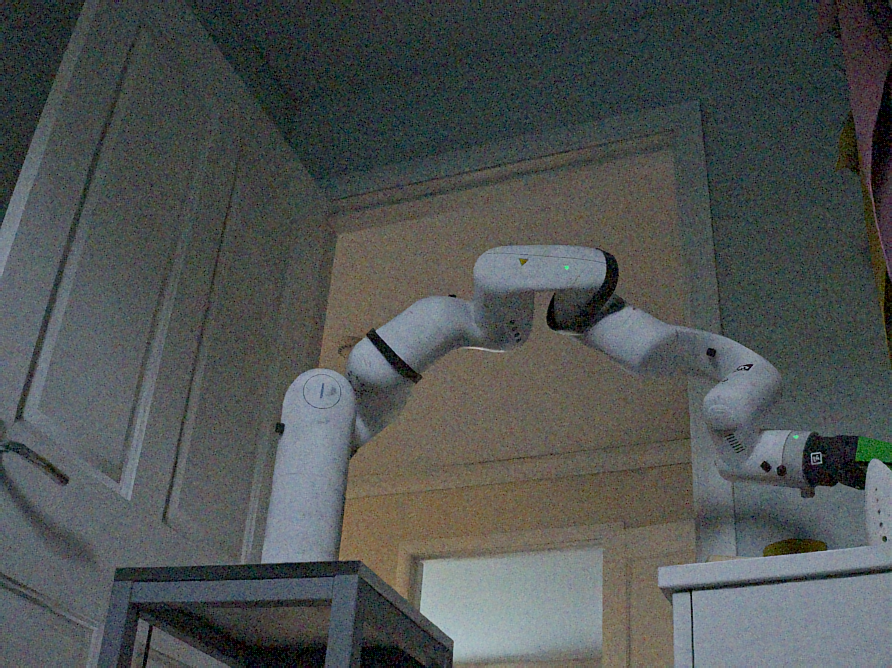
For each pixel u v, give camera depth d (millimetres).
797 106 2123
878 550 948
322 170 2566
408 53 2574
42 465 1366
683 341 1448
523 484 4558
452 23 2481
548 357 3799
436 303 1472
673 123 2211
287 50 2586
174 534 1734
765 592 981
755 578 983
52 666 1414
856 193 1966
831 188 1994
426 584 6132
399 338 1430
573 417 4191
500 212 3097
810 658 933
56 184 1559
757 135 2125
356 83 2674
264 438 2070
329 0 2439
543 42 2502
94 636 1515
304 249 2332
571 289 1418
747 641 964
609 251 3228
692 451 1878
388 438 4457
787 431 1365
